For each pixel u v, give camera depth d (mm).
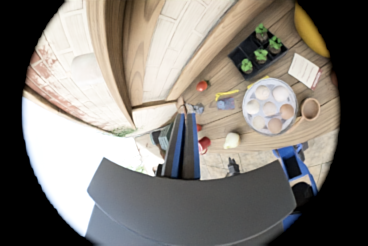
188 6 111
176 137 50
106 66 67
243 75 229
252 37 131
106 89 300
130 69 232
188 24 179
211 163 1607
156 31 177
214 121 426
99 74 92
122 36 114
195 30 211
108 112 498
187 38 244
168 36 212
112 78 90
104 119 565
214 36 202
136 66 233
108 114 524
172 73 441
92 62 71
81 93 199
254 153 778
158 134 2549
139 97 439
